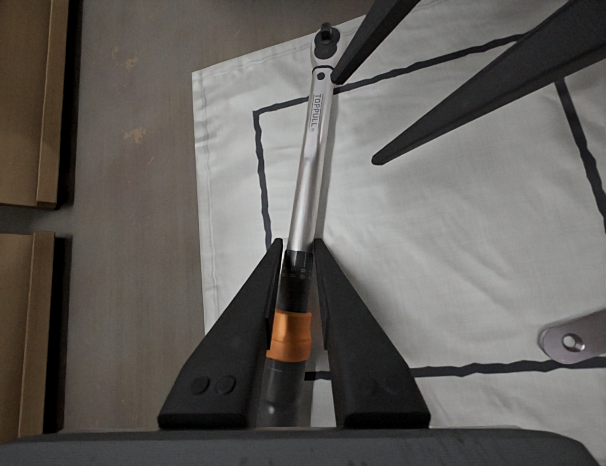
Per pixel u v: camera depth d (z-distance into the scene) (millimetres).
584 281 126
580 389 119
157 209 195
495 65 82
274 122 181
